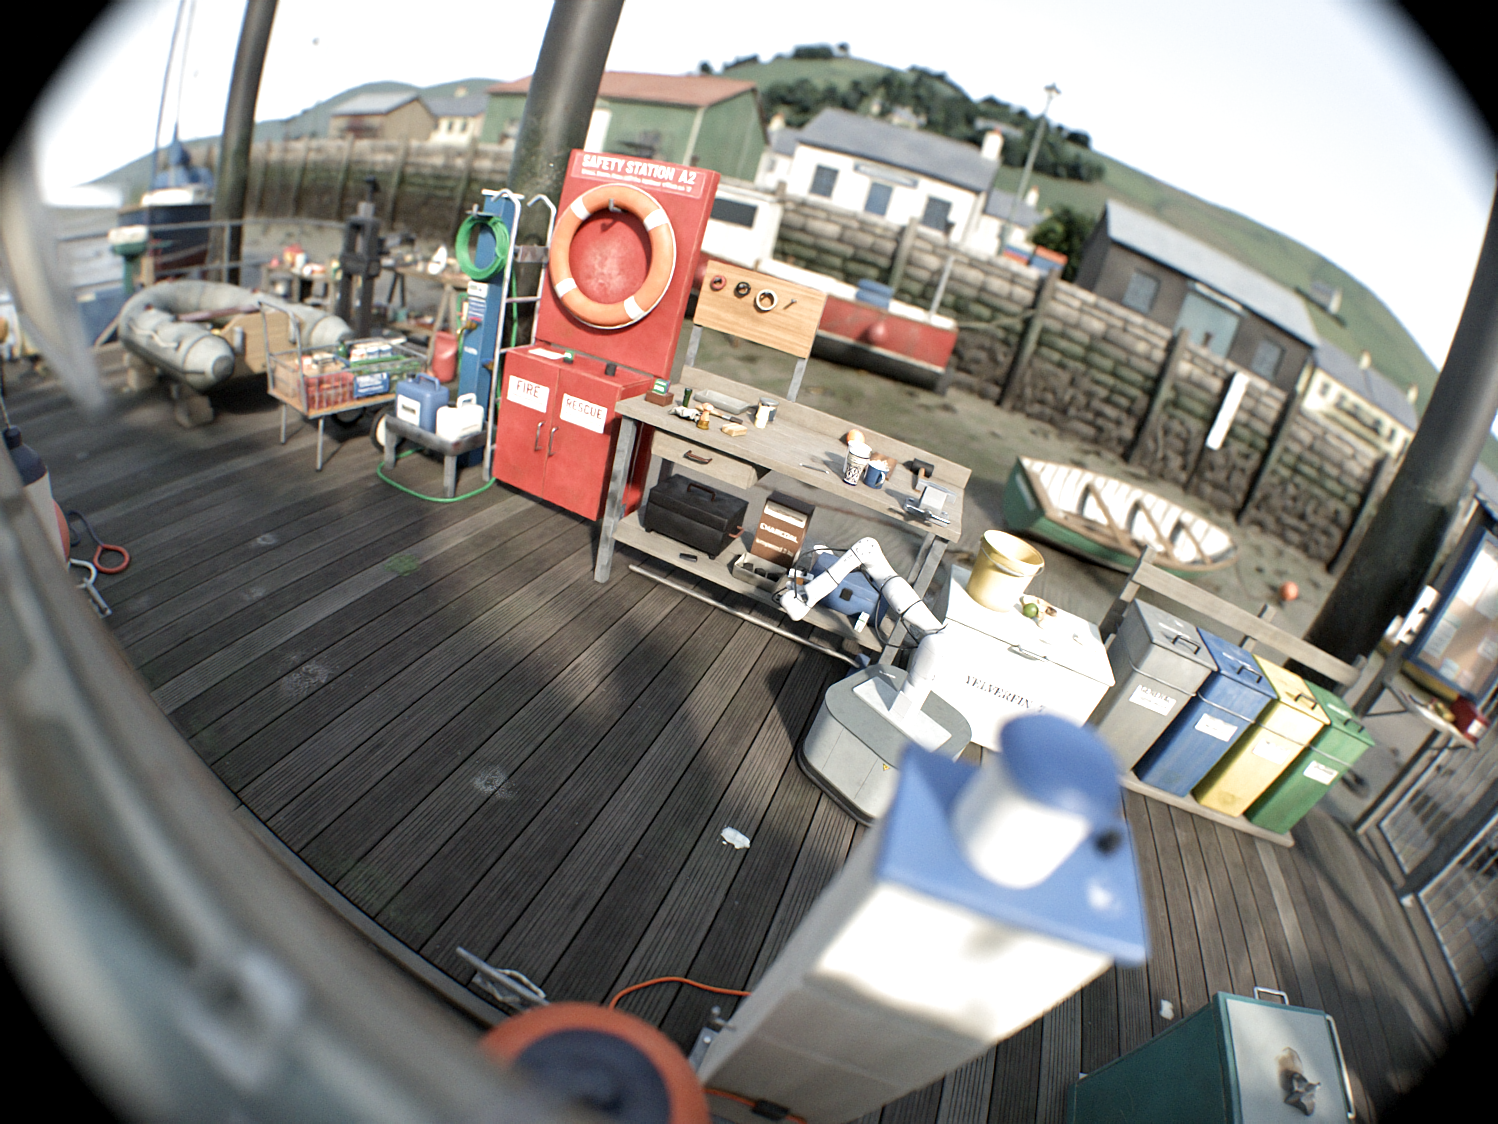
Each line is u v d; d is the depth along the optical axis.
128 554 1.812
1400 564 2.071
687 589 2.843
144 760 0.272
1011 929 0.487
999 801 0.508
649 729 2.080
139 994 0.179
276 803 1.334
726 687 2.385
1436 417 1.859
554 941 1.321
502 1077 0.266
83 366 0.308
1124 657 2.349
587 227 2.632
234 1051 0.186
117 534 1.893
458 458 3.376
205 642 1.677
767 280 2.515
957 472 2.586
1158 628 2.235
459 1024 1.100
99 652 0.313
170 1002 0.188
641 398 2.477
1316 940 1.680
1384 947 1.625
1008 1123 1.080
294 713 1.612
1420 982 1.411
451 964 1.173
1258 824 2.258
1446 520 1.889
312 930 0.246
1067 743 0.516
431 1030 0.275
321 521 2.514
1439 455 1.849
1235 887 1.936
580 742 1.936
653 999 1.260
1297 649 2.269
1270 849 2.179
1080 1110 1.062
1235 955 1.616
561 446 2.814
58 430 2.319
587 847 1.601
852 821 1.945
